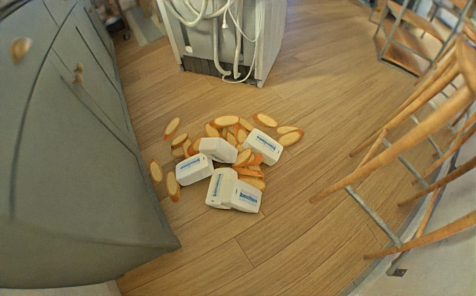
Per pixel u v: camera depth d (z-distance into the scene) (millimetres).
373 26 1634
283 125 1013
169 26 938
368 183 827
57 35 371
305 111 1051
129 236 376
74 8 580
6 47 148
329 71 1214
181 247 746
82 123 420
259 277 680
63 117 331
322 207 798
